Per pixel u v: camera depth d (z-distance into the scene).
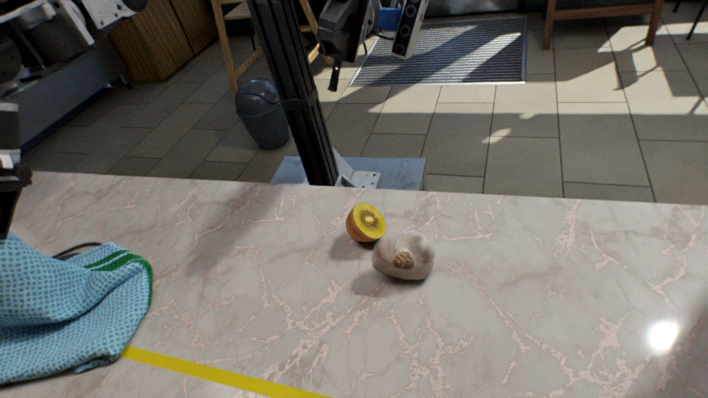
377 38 3.029
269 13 0.717
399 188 1.073
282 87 0.831
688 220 0.453
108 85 3.385
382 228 0.513
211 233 0.589
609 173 1.605
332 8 0.418
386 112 2.249
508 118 1.995
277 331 0.450
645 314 0.387
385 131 2.115
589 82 2.088
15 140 0.438
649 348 0.364
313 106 0.863
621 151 1.681
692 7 2.459
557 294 0.419
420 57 2.666
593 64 2.205
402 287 0.460
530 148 1.802
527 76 2.244
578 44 2.395
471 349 0.394
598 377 0.355
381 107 2.298
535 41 2.523
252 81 2.015
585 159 1.687
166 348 0.461
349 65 2.781
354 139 2.116
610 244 0.450
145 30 2.977
